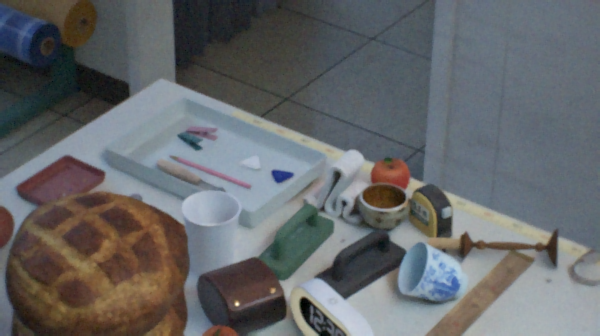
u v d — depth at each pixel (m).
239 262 2.071
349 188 2.266
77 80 4.199
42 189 2.327
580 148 3.259
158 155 2.411
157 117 2.460
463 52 3.332
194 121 2.499
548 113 3.267
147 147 2.430
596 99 3.174
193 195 2.130
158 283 1.737
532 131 3.317
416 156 3.954
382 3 4.682
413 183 2.358
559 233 3.404
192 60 4.367
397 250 2.179
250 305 2.005
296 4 4.670
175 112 2.496
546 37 3.179
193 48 4.355
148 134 2.452
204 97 2.572
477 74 3.336
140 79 4.022
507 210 3.466
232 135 2.464
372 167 2.395
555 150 3.302
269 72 4.314
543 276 2.163
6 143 3.983
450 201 2.318
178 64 4.305
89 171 2.364
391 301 2.111
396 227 2.260
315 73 4.313
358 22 4.575
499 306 2.105
